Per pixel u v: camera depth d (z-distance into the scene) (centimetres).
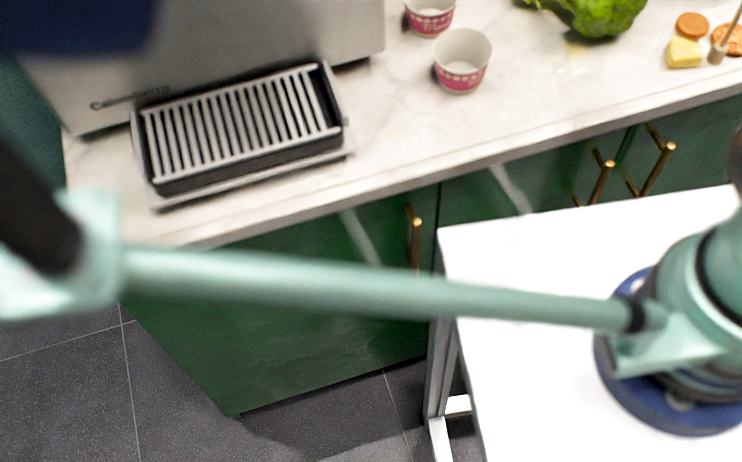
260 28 80.8
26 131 149.9
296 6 79.6
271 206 83.9
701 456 66.1
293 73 86.3
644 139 99.2
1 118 144.7
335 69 94.1
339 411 159.5
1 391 166.0
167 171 80.0
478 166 87.5
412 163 86.0
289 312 112.8
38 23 20.9
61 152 158.6
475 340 72.9
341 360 140.7
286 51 85.2
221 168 80.0
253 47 83.0
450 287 41.4
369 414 158.8
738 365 54.8
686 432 65.1
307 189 84.8
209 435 158.3
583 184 105.6
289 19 81.0
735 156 48.5
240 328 112.3
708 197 79.9
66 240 29.9
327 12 81.8
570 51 93.4
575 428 68.0
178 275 34.0
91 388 165.2
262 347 122.0
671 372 61.2
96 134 90.7
